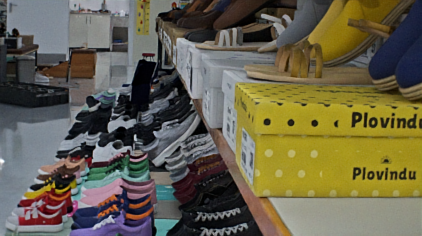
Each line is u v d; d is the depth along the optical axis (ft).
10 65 27.433
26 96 21.078
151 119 13.549
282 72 3.240
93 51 30.237
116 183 7.295
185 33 7.163
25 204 8.285
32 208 7.908
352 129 2.363
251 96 2.454
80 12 48.669
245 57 4.611
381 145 2.399
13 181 12.144
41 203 7.912
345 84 3.029
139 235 5.924
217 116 3.752
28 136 16.434
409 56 2.481
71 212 8.422
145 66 17.089
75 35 48.736
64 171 9.729
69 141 13.460
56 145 15.522
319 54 2.988
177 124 9.117
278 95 2.502
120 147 9.324
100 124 14.991
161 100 14.428
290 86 2.833
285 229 2.042
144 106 15.563
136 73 16.642
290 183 2.390
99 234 5.894
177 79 18.089
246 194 2.655
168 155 9.071
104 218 6.228
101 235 5.895
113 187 7.276
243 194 2.731
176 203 7.503
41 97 21.278
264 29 6.356
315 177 2.394
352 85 3.004
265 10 8.264
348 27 3.745
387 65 2.712
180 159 8.390
